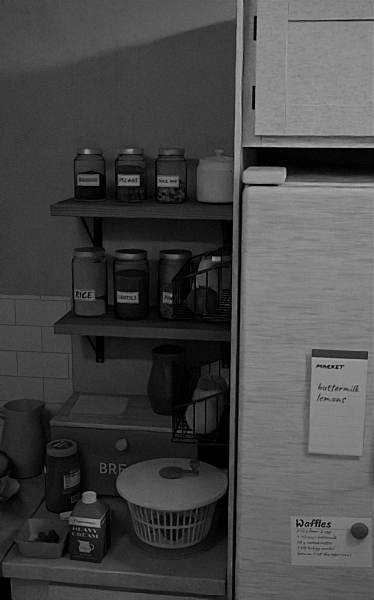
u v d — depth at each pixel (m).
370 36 1.535
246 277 1.512
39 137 2.256
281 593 1.633
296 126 1.581
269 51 1.559
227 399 2.027
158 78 2.177
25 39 2.207
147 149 2.220
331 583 1.612
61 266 2.324
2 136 2.271
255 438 1.573
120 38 2.170
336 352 1.508
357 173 1.779
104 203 2.075
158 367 2.149
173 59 2.161
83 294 2.150
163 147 2.213
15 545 1.913
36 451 2.244
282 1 1.538
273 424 1.562
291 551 1.610
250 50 1.584
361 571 1.598
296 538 1.603
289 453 1.569
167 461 1.996
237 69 1.563
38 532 1.946
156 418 2.149
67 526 1.939
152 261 2.283
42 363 2.384
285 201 1.472
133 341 2.339
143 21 2.152
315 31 1.548
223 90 2.159
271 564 1.623
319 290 1.496
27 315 2.360
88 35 2.180
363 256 1.472
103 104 2.212
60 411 2.197
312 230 1.476
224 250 2.242
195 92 2.171
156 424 2.107
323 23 1.543
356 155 2.144
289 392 1.544
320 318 1.507
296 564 1.614
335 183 1.528
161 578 1.791
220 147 2.191
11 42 2.214
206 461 2.119
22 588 1.905
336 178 1.635
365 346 1.505
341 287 1.489
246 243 1.499
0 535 1.959
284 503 1.592
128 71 2.185
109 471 2.129
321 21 1.542
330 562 1.603
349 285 1.487
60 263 2.323
